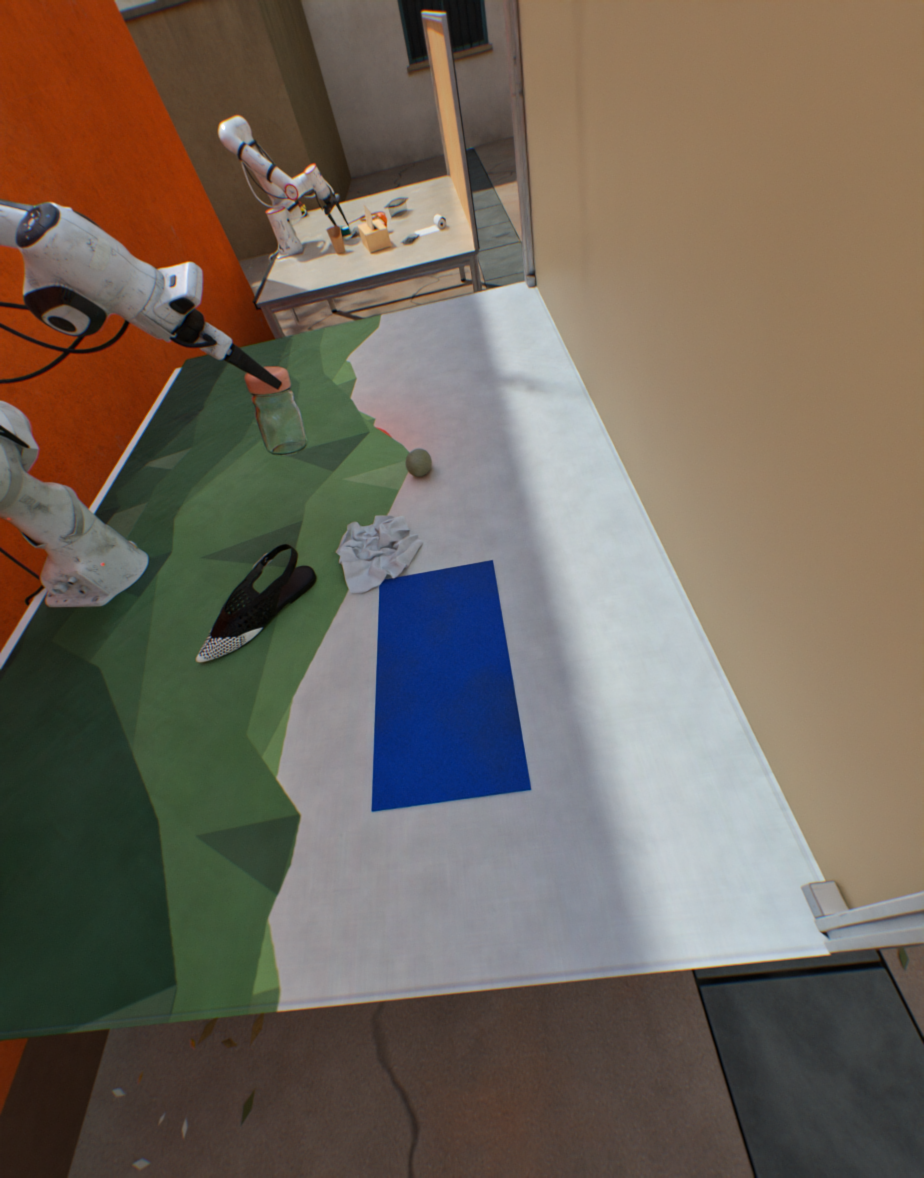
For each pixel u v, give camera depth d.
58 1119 1.129
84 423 1.569
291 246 3.004
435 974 0.549
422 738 0.723
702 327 0.586
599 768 0.655
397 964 0.561
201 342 0.782
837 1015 1.067
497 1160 1.025
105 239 0.654
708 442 0.625
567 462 1.064
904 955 1.105
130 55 2.204
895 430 0.342
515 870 0.599
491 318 1.582
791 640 0.519
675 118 0.560
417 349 1.538
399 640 0.842
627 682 0.724
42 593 1.112
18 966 0.632
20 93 1.555
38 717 0.884
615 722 0.690
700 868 0.566
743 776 0.618
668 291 0.660
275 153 5.078
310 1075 1.161
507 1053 1.124
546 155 1.199
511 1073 1.102
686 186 0.563
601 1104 1.048
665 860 0.577
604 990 1.161
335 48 6.552
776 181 0.414
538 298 1.613
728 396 0.556
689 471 0.700
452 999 1.201
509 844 0.618
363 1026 1.200
